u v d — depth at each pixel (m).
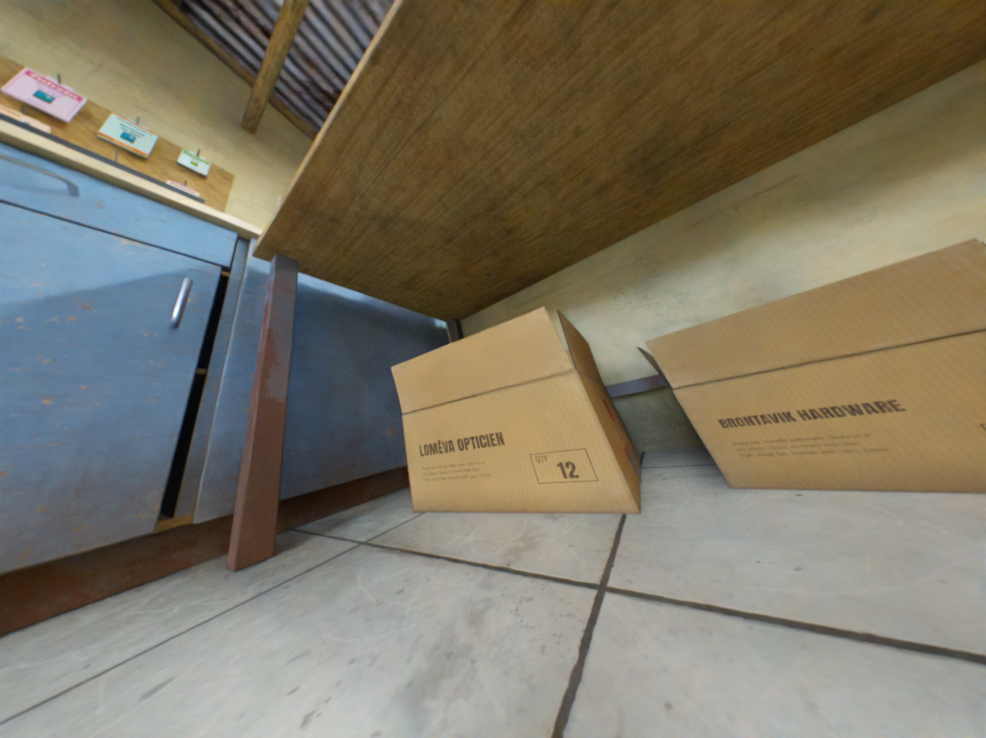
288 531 0.444
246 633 0.187
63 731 0.134
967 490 0.196
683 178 0.527
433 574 0.220
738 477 0.281
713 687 0.101
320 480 0.475
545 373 0.352
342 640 0.162
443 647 0.143
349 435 0.553
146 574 0.323
